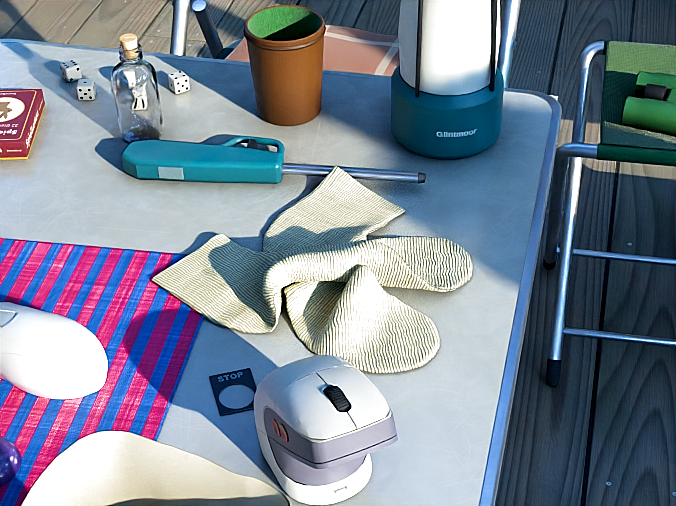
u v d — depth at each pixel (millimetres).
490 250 988
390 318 918
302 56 1091
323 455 717
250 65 1126
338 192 1045
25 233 1018
